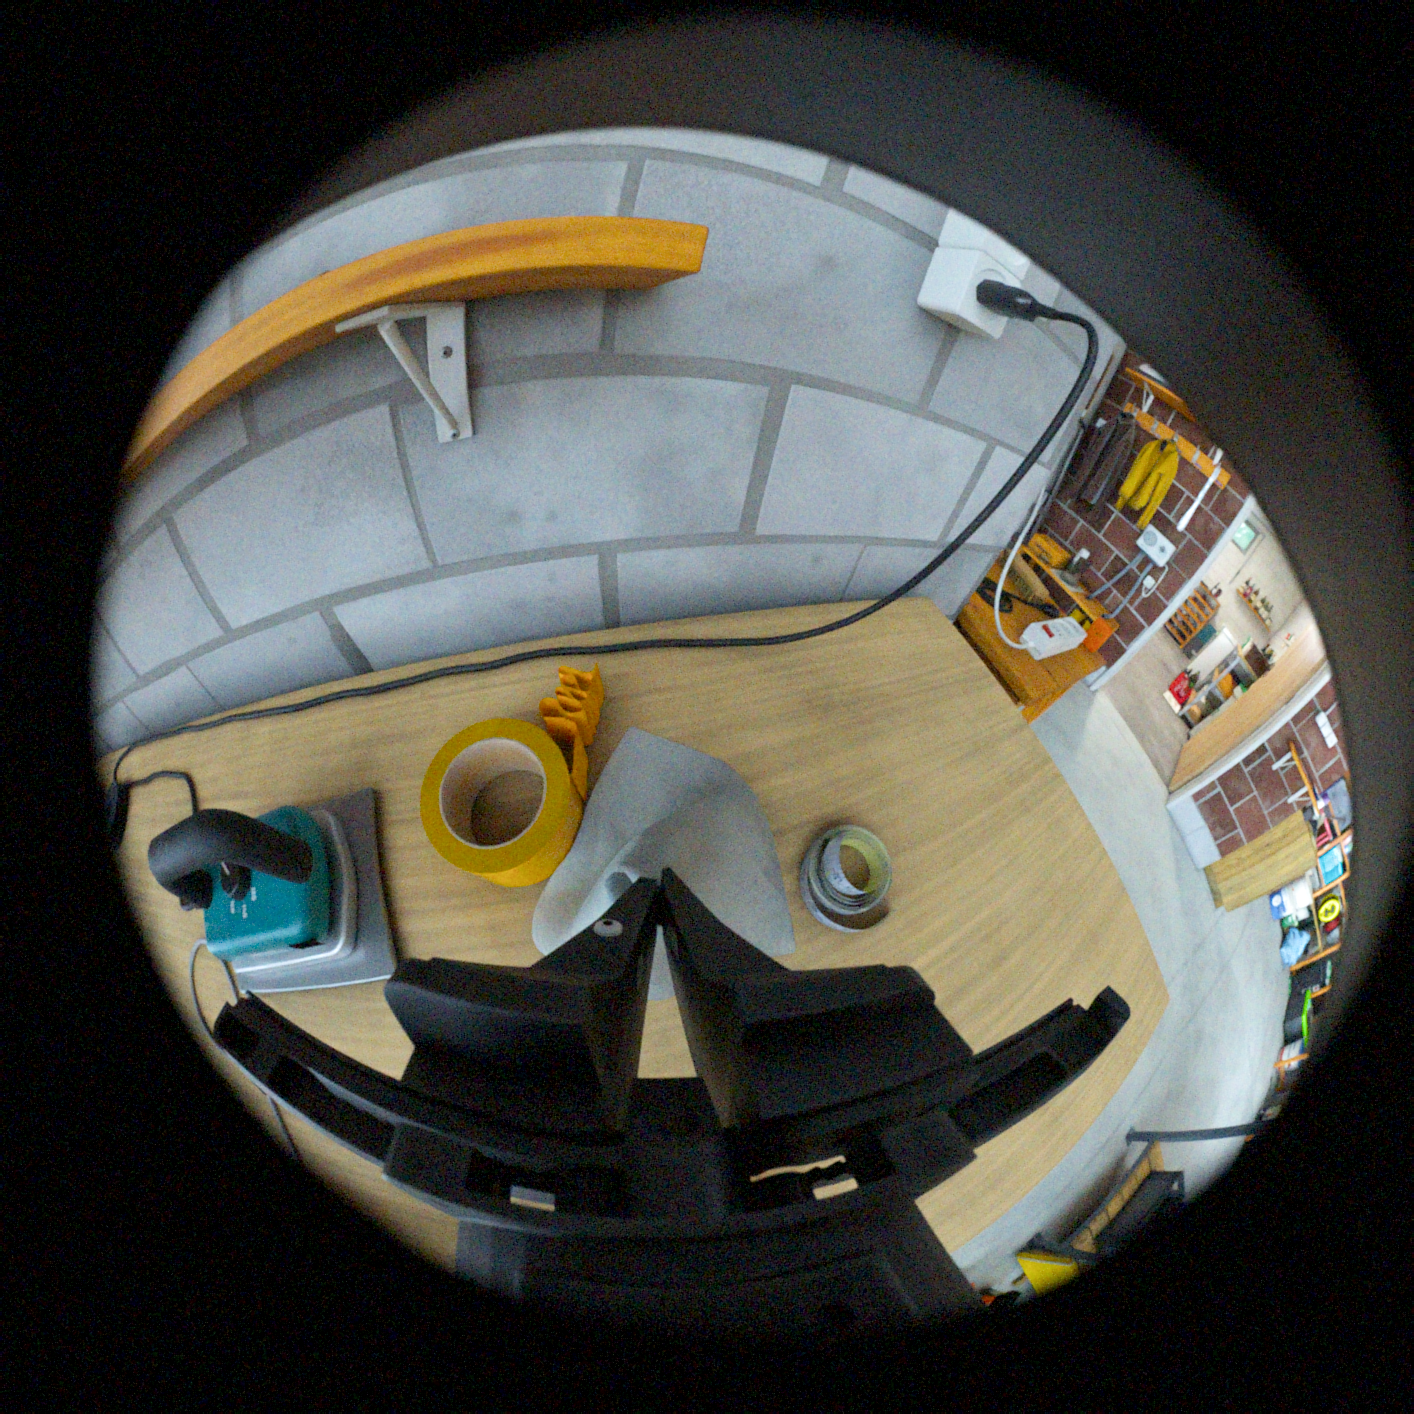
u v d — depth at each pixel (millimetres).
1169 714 2216
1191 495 1135
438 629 262
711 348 192
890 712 332
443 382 133
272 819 94
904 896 228
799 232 136
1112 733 1798
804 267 158
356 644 222
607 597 323
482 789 209
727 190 104
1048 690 519
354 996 91
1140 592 1595
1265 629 2310
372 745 196
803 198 115
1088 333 115
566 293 130
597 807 221
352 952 103
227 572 95
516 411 174
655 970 97
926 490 357
